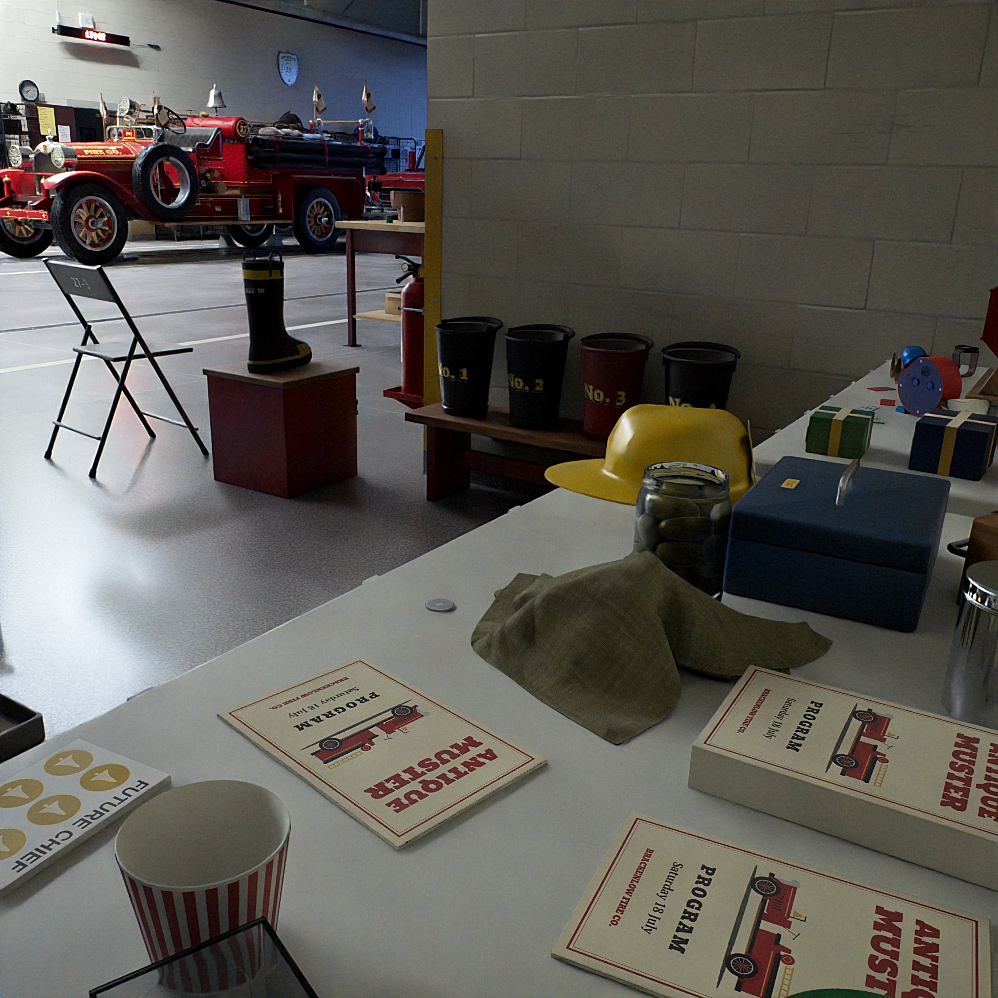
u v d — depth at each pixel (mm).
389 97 21871
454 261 3576
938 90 2603
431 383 3774
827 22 2705
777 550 949
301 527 3274
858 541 909
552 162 3263
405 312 3798
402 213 6682
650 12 2960
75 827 595
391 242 6475
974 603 728
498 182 3392
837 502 984
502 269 3474
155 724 721
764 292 2992
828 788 612
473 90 3354
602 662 777
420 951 516
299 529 3255
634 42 3009
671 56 2960
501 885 566
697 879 571
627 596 774
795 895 561
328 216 15714
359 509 3471
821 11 2707
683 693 789
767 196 2914
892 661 855
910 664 851
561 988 495
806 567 940
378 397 5278
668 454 1258
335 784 650
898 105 2663
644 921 537
